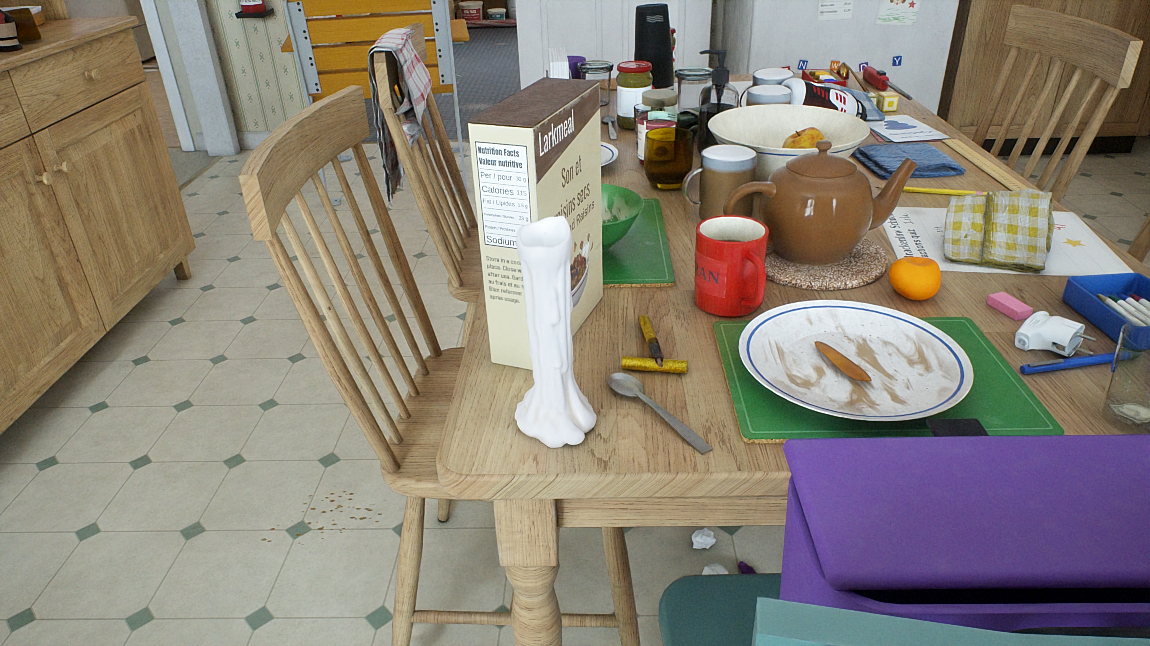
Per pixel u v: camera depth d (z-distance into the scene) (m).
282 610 1.504
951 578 0.474
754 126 1.357
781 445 0.717
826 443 0.583
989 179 1.288
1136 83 3.410
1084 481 0.540
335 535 1.671
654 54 1.752
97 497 1.797
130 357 2.322
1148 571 0.472
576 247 0.858
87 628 1.481
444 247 1.617
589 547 1.621
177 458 1.910
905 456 0.568
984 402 0.754
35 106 1.976
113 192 2.291
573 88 0.818
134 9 5.771
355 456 1.897
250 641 1.445
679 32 3.603
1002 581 0.473
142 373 2.245
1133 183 3.296
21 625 1.492
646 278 1.001
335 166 1.209
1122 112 3.473
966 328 0.873
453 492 0.706
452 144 4.044
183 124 4.008
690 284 0.997
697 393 0.791
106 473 1.869
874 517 0.516
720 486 0.691
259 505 1.758
